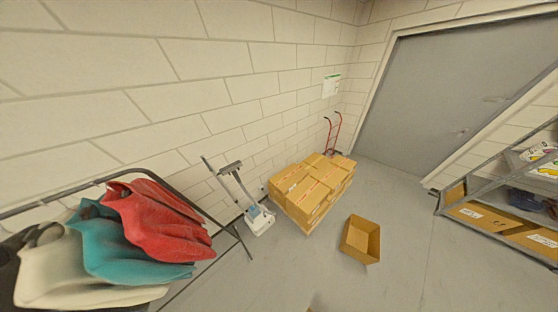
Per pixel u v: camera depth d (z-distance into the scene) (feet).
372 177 7.277
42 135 1.686
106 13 1.593
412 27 4.334
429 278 3.855
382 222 5.254
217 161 3.659
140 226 1.566
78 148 1.930
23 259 1.247
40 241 1.438
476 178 4.789
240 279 4.117
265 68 3.323
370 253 4.171
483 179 4.731
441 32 4.288
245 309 3.597
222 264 4.467
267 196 6.614
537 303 3.352
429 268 4.035
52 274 1.280
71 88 1.669
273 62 3.396
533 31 3.337
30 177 1.772
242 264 4.430
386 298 3.591
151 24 1.850
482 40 3.869
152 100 2.217
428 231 4.878
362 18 4.930
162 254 1.749
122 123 2.109
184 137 2.811
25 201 1.836
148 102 2.196
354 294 3.692
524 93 3.895
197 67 2.411
